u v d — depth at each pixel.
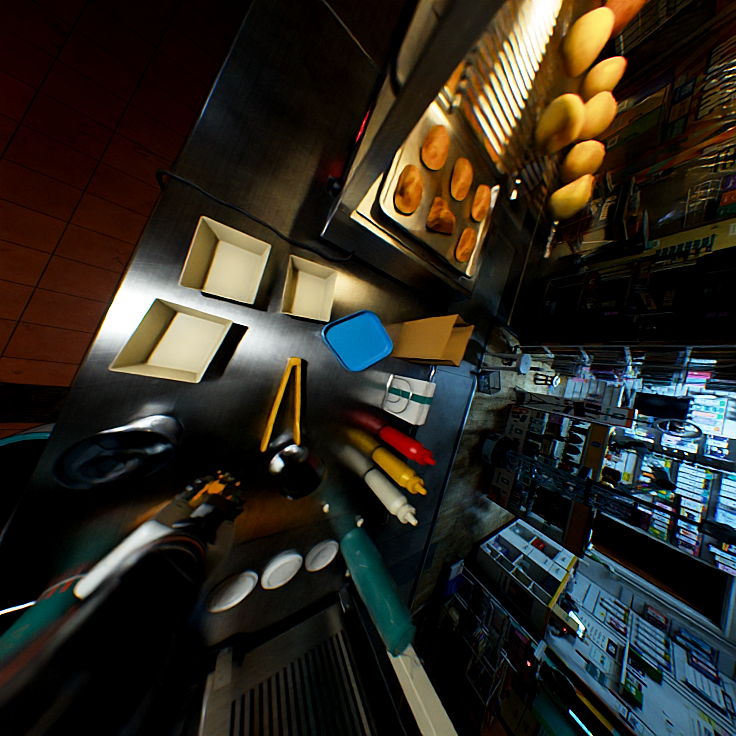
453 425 2.388
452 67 0.151
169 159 0.890
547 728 3.258
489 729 2.335
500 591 2.666
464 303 2.229
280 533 0.428
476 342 2.457
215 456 0.348
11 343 0.729
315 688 0.374
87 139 0.768
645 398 3.175
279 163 0.350
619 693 1.919
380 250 0.397
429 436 2.157
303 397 0.421
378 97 0.323
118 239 0.837
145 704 0.071
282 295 0.377
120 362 0.254
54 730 0.059
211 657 0.381
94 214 0.797
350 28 0.389
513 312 2.914
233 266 0.330
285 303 0.368
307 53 0.354
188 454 0.327
